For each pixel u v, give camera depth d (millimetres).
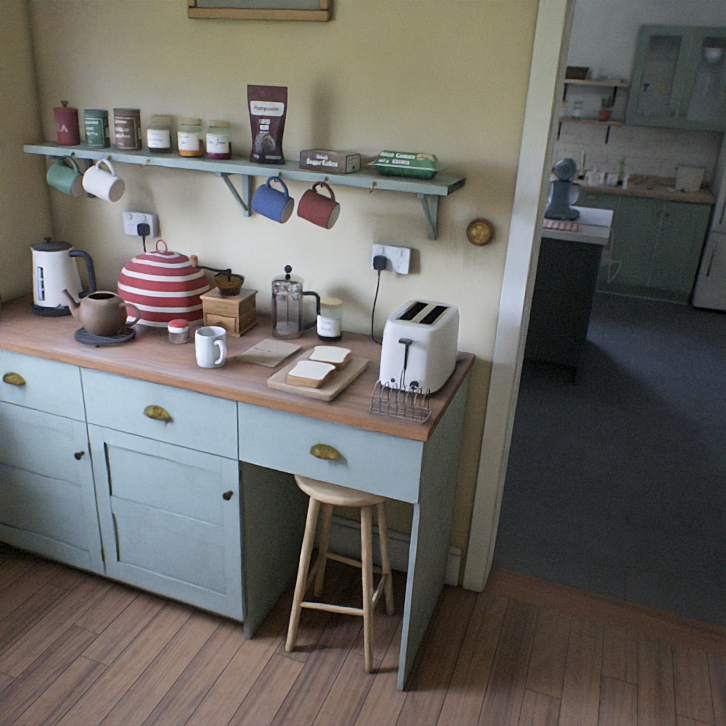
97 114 2140
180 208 2326
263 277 2308
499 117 1874
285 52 2014
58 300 2227
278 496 2201
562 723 1953
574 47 5918
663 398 4049
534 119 1830
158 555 2173
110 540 2215
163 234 2386
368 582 1993
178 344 2069
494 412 2172
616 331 5115
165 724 1888
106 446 2080
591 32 5833
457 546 2421
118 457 2079
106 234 2471
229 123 2032
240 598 2100
